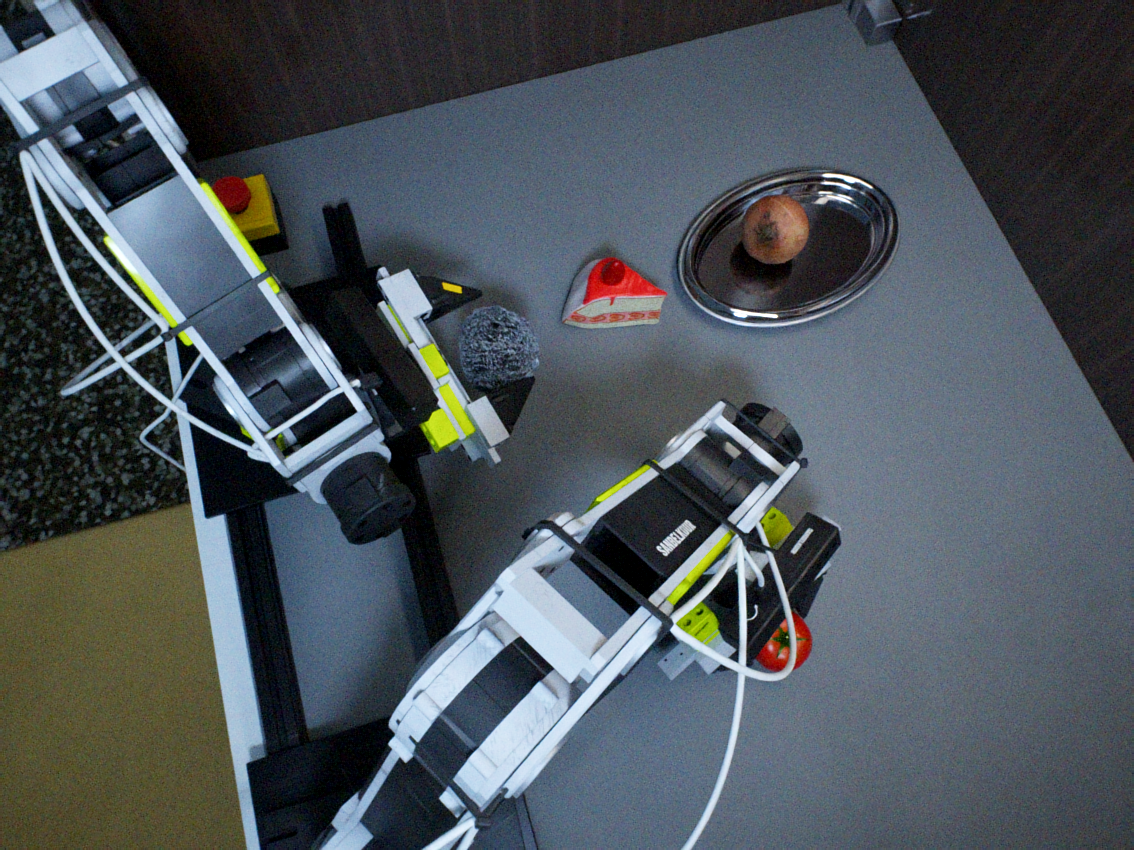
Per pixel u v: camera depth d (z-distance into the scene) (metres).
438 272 0.951
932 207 0.983
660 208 0.982
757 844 0.750
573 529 0.436
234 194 0.893
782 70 1.053
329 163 1.002
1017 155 0.913
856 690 0.796
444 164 1.002
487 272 0.951
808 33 1.073
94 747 1.511
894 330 0.928
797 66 1.055
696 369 0.911
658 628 0.418
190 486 0.866
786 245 0.901
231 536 0.814
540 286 0.945
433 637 0.782
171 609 1.596
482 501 0.859
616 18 0.998
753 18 1.068
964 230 0.973
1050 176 0.875
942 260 0.959
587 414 0.892
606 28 1.008
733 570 0.681
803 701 0.792
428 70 0.982
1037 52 0.844
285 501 0.858
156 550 1.635
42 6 0.530
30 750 1.509
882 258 0.926
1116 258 0.822
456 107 1.031
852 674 0.801
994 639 0.813
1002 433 0.886
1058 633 0.815
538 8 0.949
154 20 0.819
